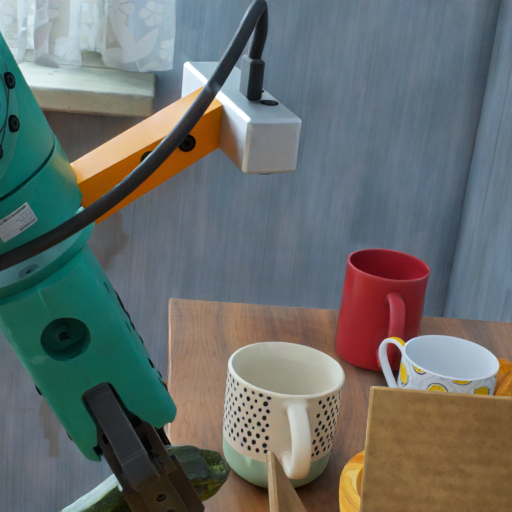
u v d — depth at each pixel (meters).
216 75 0.443
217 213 1.743
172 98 1.670
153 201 1.729
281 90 1.676
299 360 0.898
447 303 1.812
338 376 0.866
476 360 0.953
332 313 1.186
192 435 0.925
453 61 1.676
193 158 0.495
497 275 1.568
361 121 1.702
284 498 0.438
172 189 1.724
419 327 1.078
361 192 1.745
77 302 0.467
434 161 1.734
